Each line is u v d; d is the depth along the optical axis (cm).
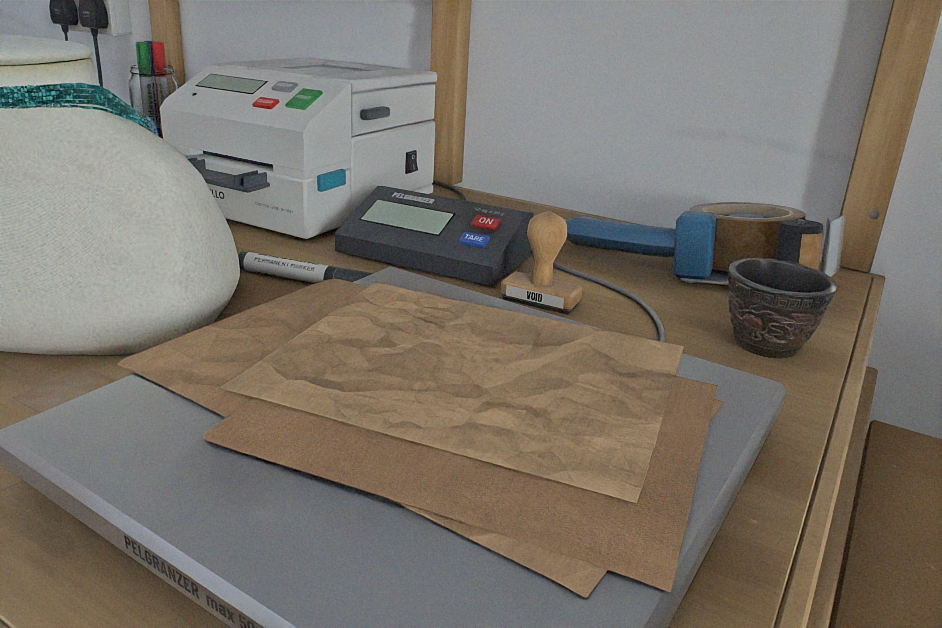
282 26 104.1
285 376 39.6
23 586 29.9
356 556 28.0
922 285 72.5
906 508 57.9
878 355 76.7
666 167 82.2
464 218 67.5
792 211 68.5
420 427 35.7
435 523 30.0
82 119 46.0
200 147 73.3
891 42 65.0
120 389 38.1
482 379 40.6
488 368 41.8
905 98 65.8
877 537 54.5
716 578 32.7
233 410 36.6
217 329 45.0
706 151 79.3
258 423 35.5
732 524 36.2
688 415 38.5
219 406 36.9
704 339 55.9
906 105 65.9
